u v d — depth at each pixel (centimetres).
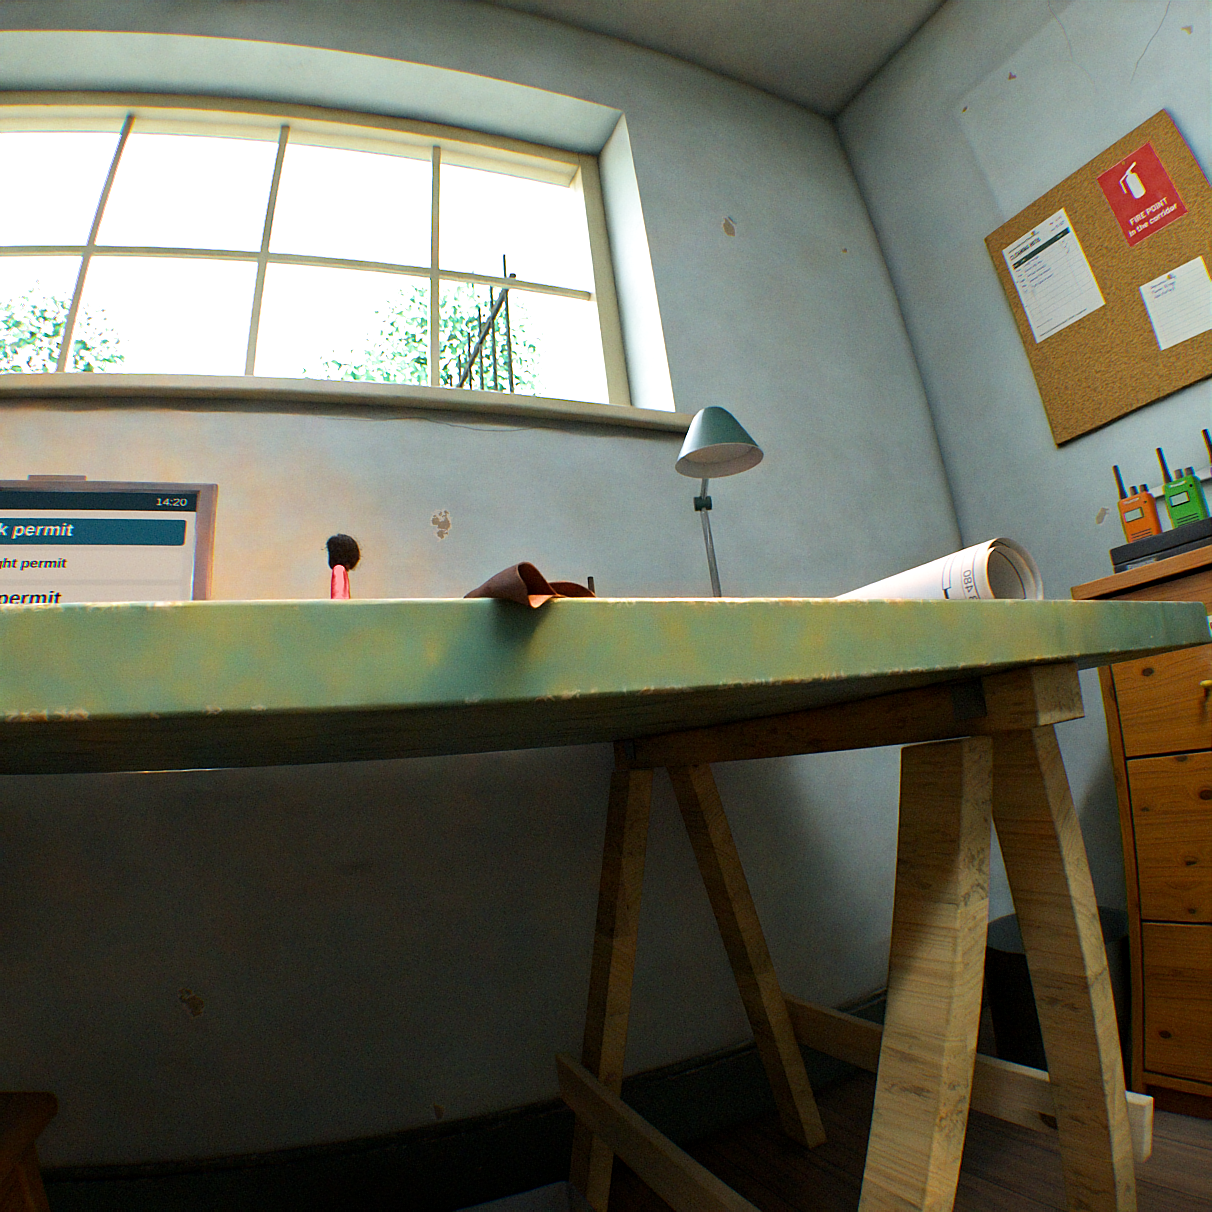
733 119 171.2
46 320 806.0
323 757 69.9
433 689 26.8
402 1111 88.8
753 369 148.5
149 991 79.0
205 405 99.4
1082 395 131.4
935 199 163.2
